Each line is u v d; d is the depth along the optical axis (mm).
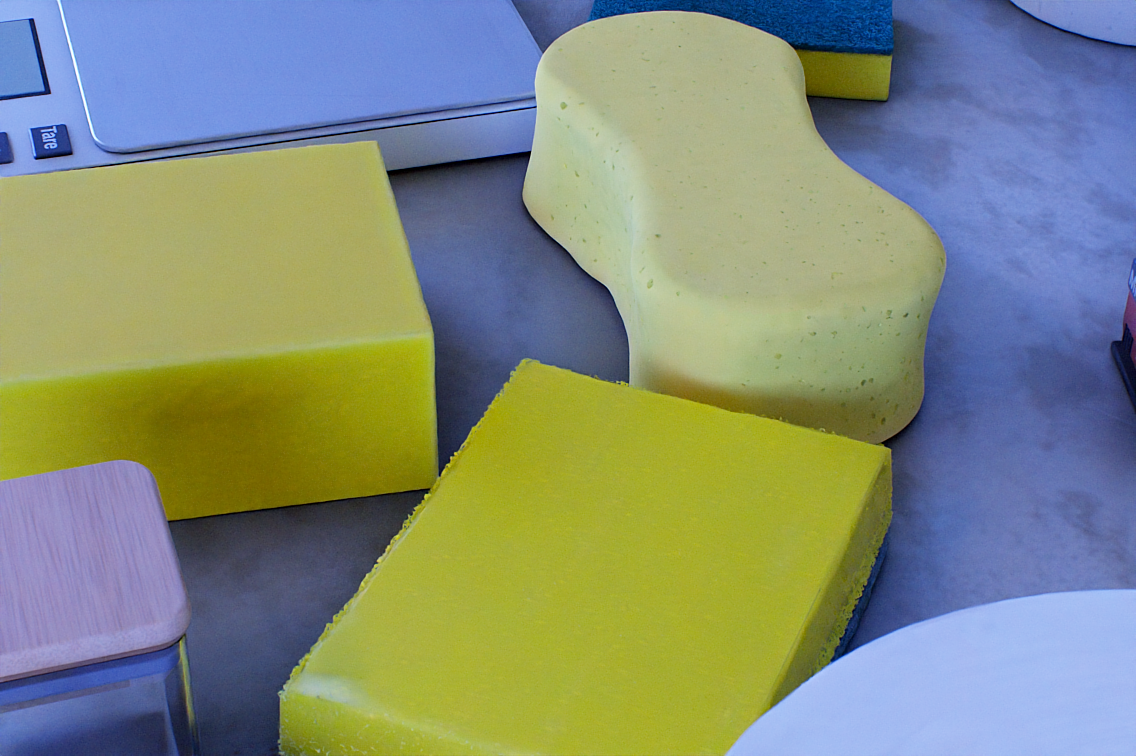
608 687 564
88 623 513
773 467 634
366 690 562
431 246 788
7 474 647
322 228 693
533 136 832
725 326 659
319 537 664
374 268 676
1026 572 653
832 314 661
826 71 866
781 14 876
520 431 646
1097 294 767
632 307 732
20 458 645
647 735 551
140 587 523
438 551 604
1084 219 804
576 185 765
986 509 676
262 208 702
